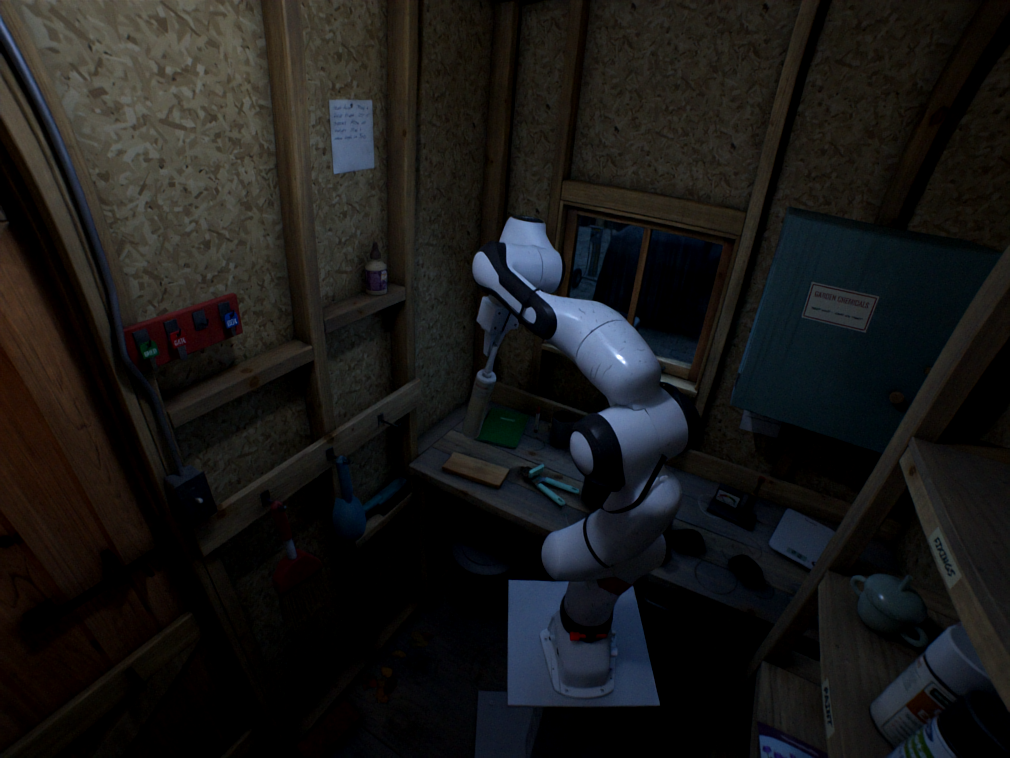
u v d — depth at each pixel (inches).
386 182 45.99
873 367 40.52
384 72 40.76
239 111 30.70
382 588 69.50
